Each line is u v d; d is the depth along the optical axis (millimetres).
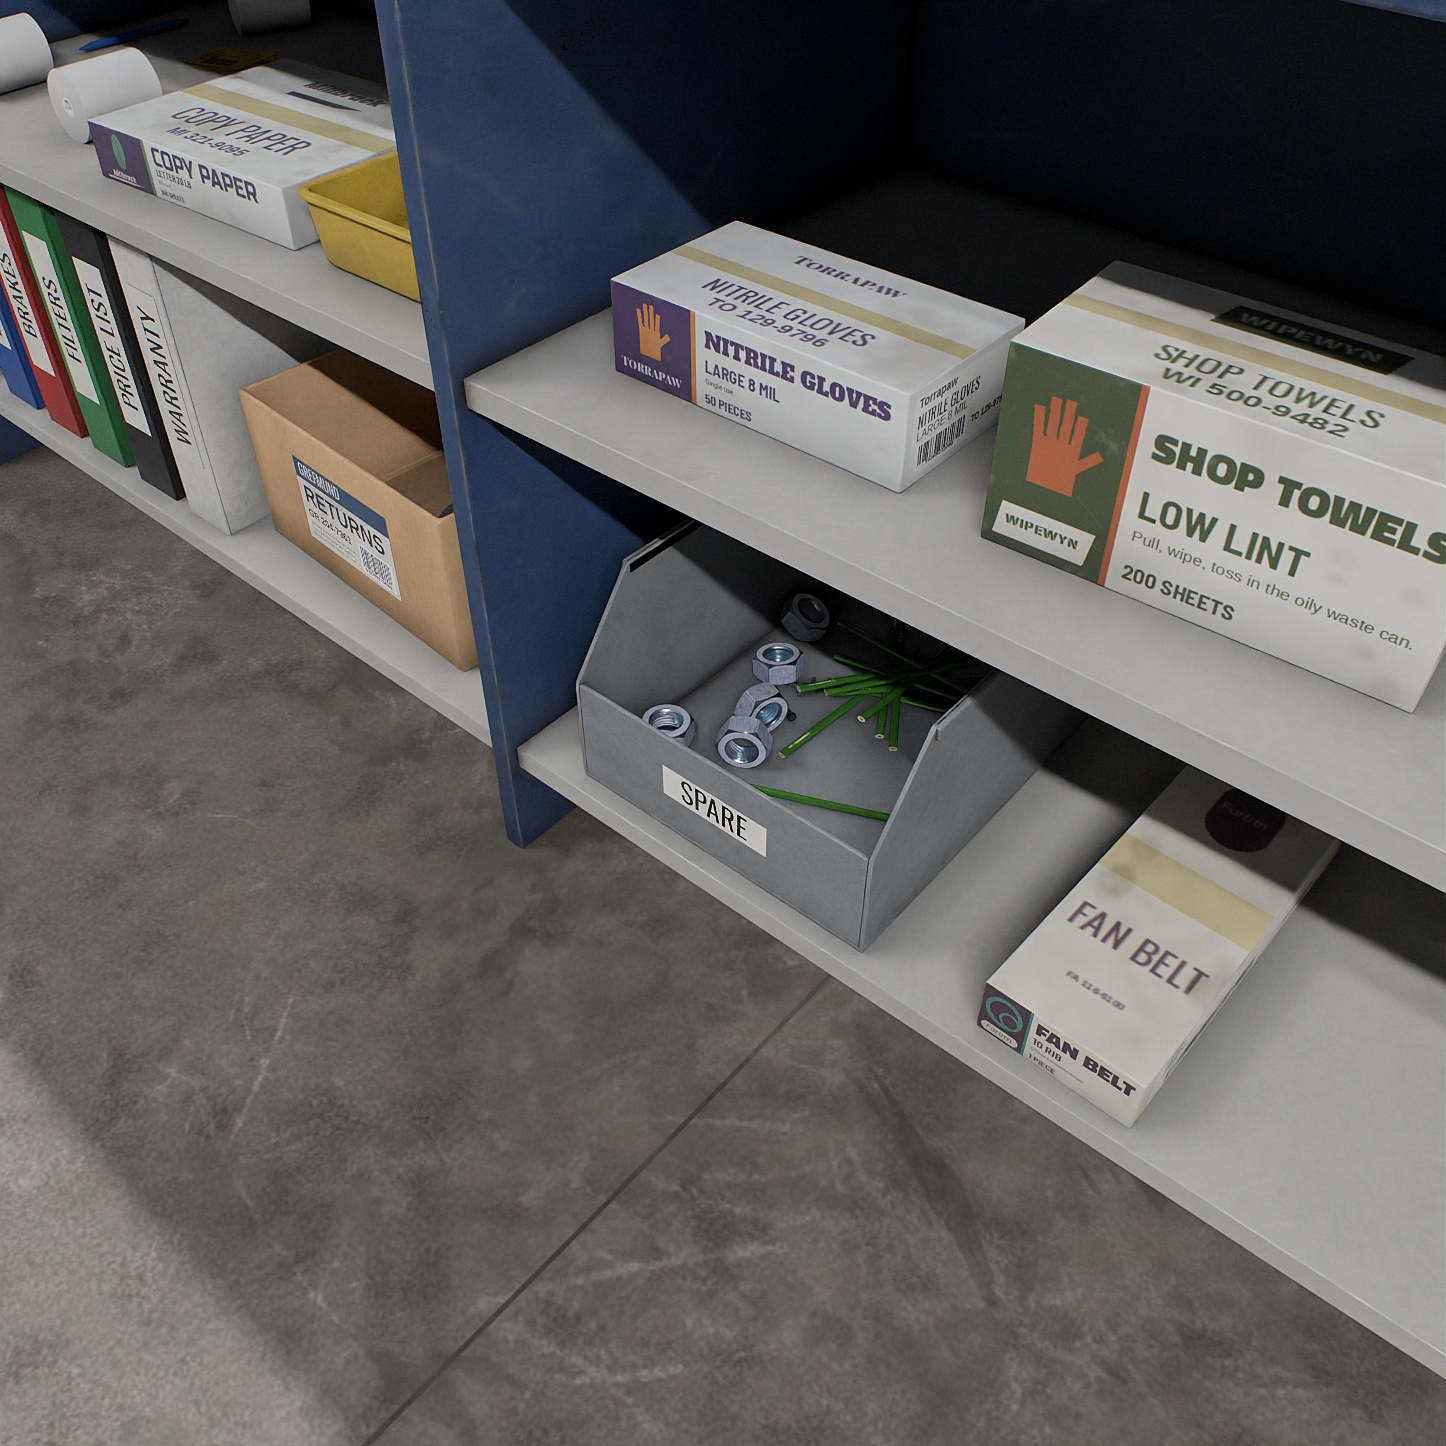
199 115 1121
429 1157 955
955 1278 889
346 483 1152
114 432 1393
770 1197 933
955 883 993
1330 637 633
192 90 1173
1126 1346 853
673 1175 946
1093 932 895
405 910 1125
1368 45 863
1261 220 974
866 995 940
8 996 1056
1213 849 950
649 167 915
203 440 1255
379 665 1197
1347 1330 858
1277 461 601
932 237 1040
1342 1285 763
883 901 927
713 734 1105
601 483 1032
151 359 1231
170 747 1272
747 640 1178
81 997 1056
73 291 1289
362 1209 925
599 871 1159
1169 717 628
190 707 1314
